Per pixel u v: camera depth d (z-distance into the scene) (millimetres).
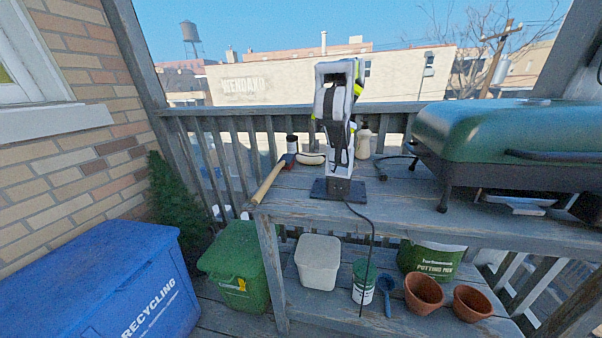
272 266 716
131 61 1021
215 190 1330
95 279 610
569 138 367
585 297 507
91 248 733
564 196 438
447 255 832
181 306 895
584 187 409
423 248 845
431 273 892
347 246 1153
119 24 945
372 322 786
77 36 852
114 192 1022
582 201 417
